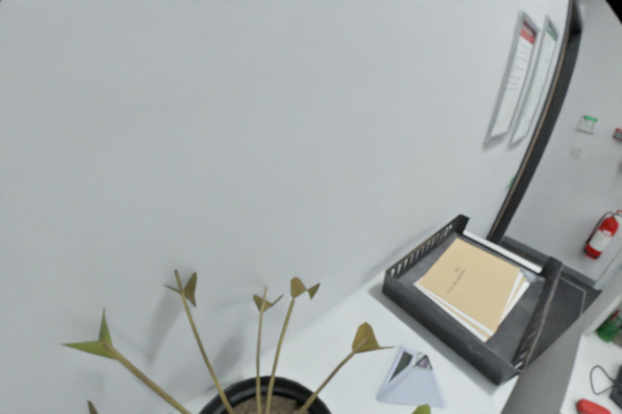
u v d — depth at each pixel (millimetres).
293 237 290
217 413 212
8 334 138
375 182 348
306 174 257
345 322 418
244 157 204
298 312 379
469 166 594
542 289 452
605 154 1500
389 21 231
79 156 132
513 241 2362
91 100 124
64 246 146
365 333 205
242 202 224
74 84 115
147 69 135
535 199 2076
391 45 248
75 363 183
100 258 165
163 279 207
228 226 226
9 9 77
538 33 524
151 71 137
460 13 297
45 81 106
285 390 231
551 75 874
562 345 916
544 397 754
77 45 108
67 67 110
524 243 2278
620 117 1318
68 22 100
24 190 119
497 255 551
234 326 297
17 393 154
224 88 169
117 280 180
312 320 422
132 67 130
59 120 118
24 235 128
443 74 335
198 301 243
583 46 1356
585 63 1397
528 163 1800
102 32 112
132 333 209
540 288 456
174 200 183
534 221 2139
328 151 262
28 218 126
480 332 383
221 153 190
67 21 99
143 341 221
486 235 1403
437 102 358
